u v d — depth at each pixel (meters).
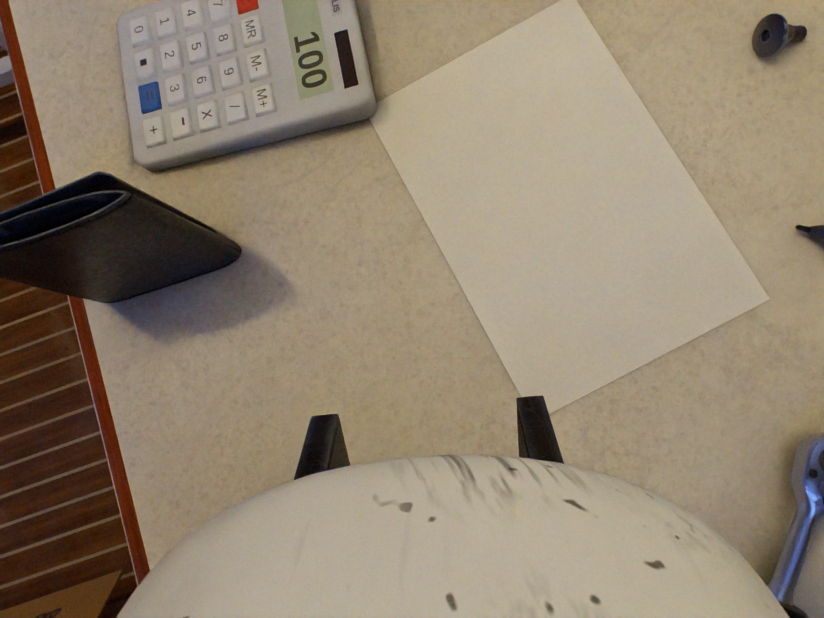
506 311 0.307
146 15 0.340
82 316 0.335
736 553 0.057
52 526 1.133
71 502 1.135
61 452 1.151
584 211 0.309
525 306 0.306
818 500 0.260
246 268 0.328
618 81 0.316
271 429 0.314
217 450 0.316
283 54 0.323
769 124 0.304
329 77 0.316
